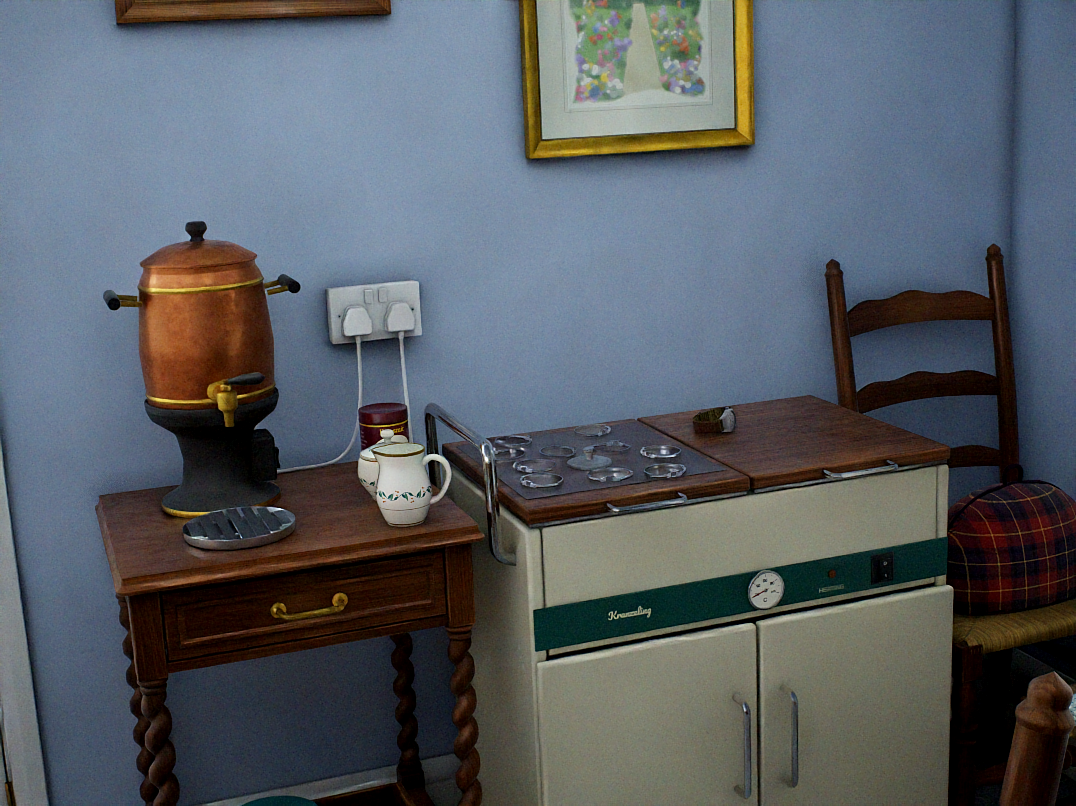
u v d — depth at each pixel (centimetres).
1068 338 268.2
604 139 246.5
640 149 247.3
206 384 205.4
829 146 262.6
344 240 234.7
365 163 233.5
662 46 247.1
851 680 223.3
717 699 215.2
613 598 207.8
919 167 270.2
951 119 270.7
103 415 226.5
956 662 232.0
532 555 202.3
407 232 238.1
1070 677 278.6
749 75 252.1
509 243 244.7
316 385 237.7
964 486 288.0
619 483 210.9
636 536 207.5
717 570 213.4
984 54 270.5
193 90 221.9
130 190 221.5
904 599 223.9
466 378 246.6
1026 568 241.4
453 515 206.8
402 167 235.7
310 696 247.7
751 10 249.6
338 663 248.3
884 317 267.7
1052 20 262.0
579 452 228.8
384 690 252.3
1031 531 242.1
